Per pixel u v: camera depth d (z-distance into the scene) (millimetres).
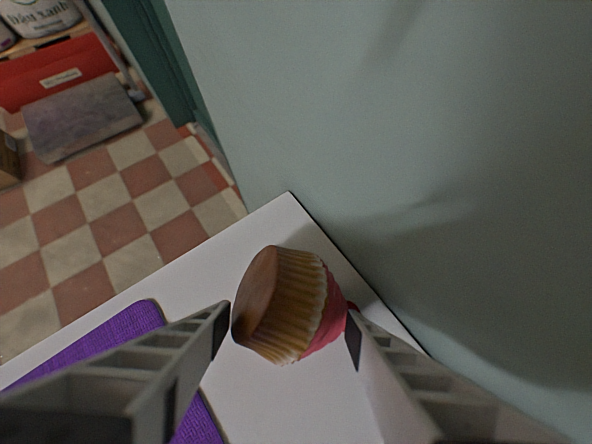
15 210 1101
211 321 111
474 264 89
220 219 1064
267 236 200
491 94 56
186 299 180
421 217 98
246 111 204
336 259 191
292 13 96
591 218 54
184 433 145
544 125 52
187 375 87
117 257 998
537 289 73
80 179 1168
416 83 70
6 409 55
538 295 74
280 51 117
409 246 116
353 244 170
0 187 1137
